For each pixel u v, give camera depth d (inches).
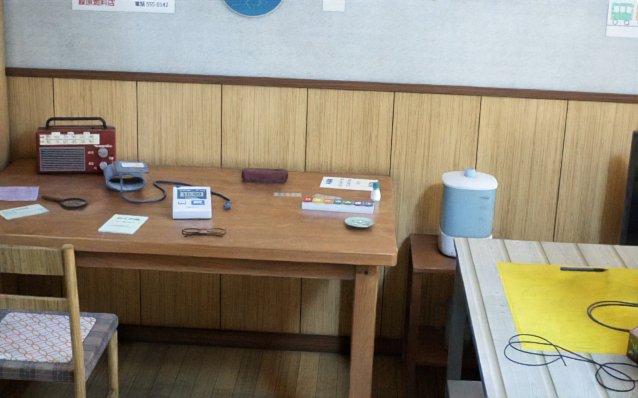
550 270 118.24
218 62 147.12
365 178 148.32
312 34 145.25
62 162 144.41
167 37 146.43
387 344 158.19
